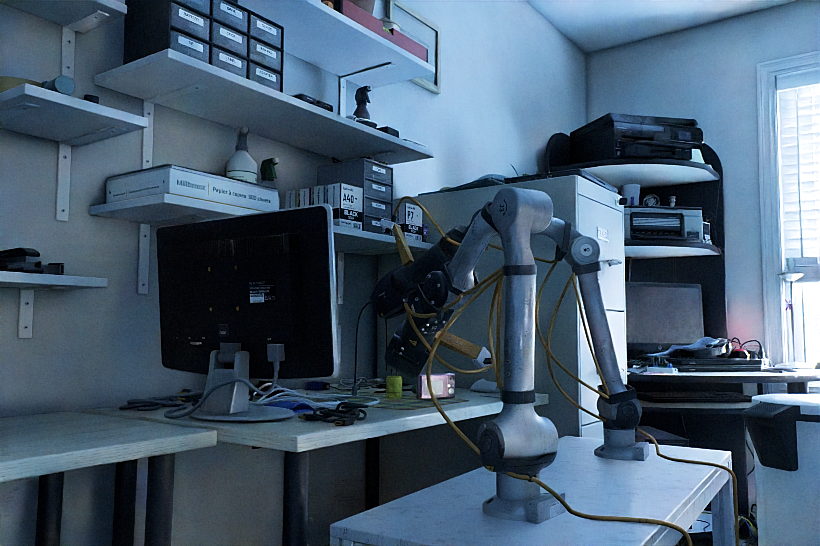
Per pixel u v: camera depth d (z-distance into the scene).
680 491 1.174
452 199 2.054
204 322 1.305
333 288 1.159
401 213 1.954
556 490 1.168
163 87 1.488
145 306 1.551
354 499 2.098
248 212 1.466
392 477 2.114
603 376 1.503
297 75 1.975
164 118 1.612
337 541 0.947
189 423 1.213
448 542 0.878
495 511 0.996
